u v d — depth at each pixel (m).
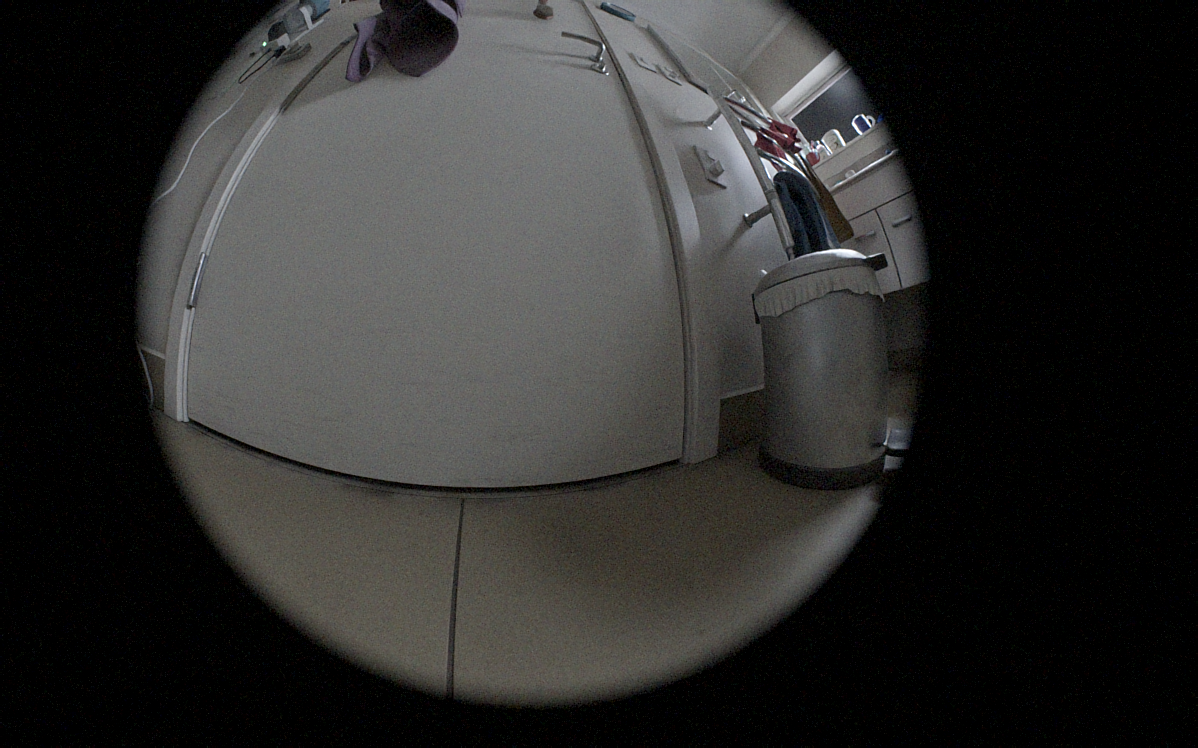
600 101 0.430
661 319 0.333
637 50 0.597
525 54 0.433
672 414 0.307
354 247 0.264
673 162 0.406
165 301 0.148
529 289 0.300
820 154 0.723
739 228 0.433
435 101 0.340
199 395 0.157
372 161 0.292
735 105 0.454
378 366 0.245
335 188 0.272
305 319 0.232
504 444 0.256
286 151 0.262
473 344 0.273
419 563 0.115
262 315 0.216
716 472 0.241
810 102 0.694
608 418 0.287
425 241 0.286
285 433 0.196
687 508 0.180
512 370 0.276
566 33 0.417
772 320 0.231
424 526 0.162
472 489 0.248
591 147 0.381
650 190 0.388
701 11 0.721
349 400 0.228
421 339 0.262
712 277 0.373
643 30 0.745
